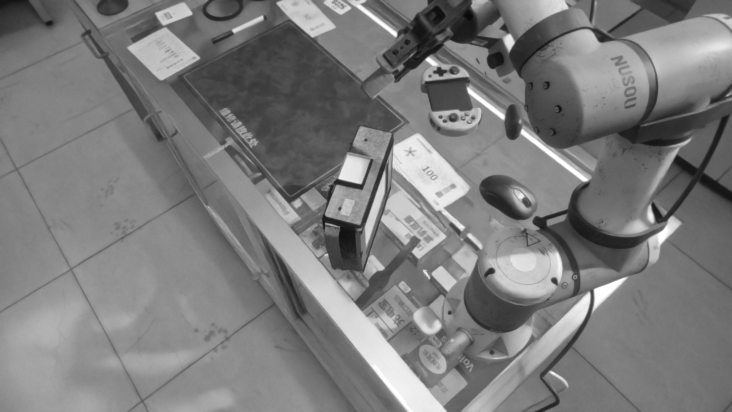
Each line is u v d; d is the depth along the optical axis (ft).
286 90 3.057
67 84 7.368
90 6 3.543
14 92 7.294
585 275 1.744
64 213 6.158
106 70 7.517
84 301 5.535
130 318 5.421
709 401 4.887
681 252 5.757
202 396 4.976
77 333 5.341
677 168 6.398
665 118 1.285
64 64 7.600
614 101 1.168
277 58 3.211
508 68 1.707
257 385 5.026
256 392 4.990
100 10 3.490
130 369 5.128
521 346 2.111
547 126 1.251
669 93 1.206
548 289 1.637
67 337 5.318
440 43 1.634
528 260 1.689
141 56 3.253
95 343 5.280
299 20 3.427
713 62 1.210
